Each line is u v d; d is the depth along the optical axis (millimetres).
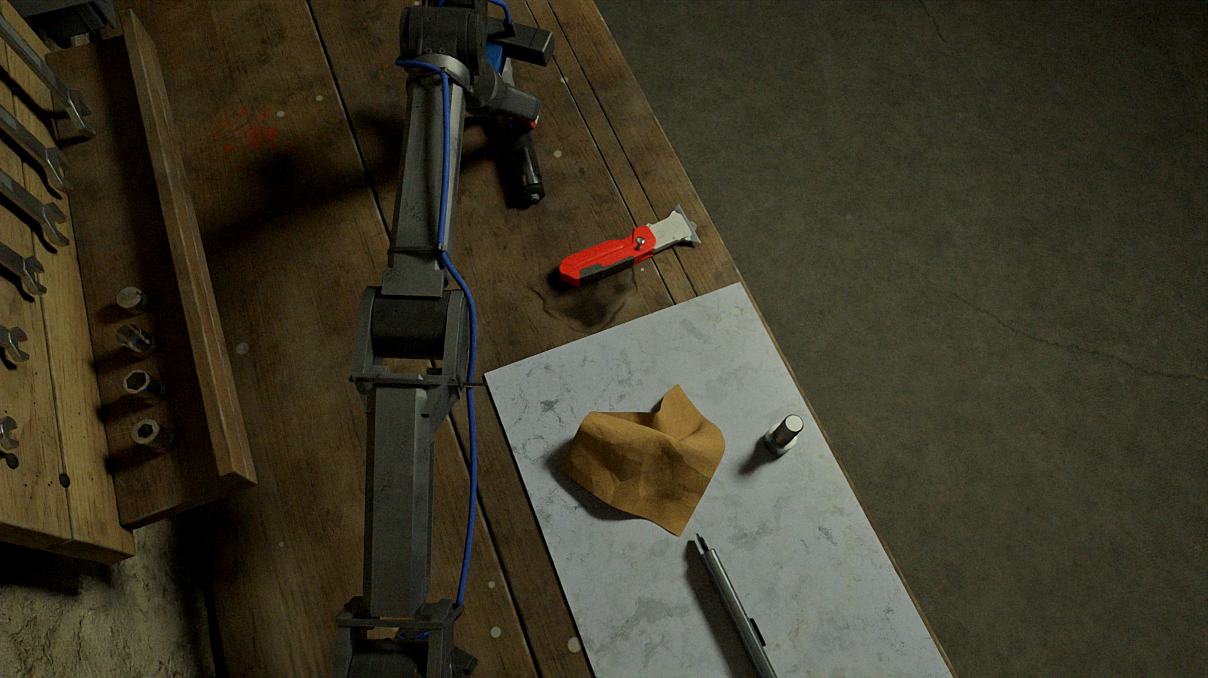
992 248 1957
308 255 901
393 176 949
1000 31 2257
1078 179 2050
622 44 2200
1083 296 1907
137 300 594
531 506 790
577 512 785
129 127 676
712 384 845
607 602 750
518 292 889
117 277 617
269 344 854
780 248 1940
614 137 982
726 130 2086
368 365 609
